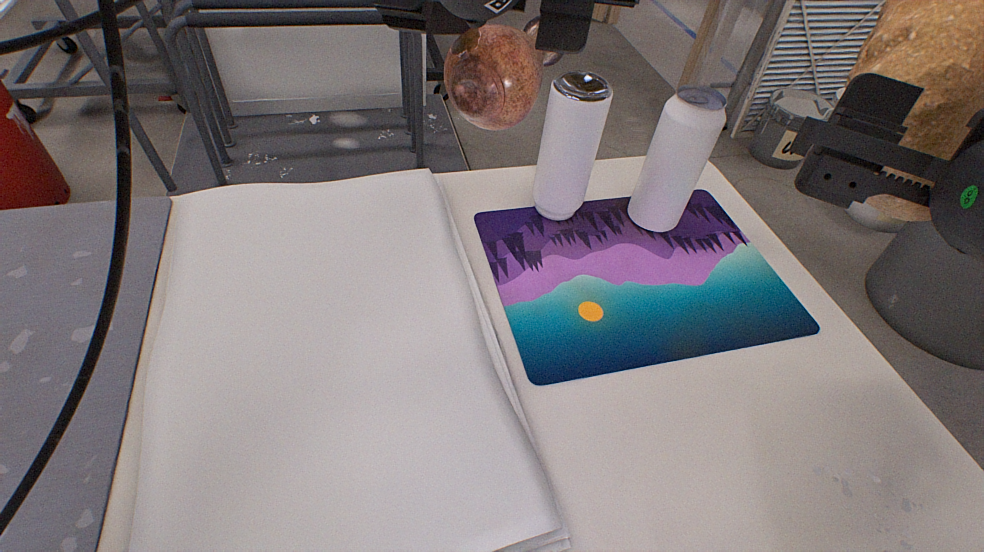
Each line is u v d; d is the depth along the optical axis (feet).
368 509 1.251
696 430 1.550
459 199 2.188
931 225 4.667
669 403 1.605
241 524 1.206
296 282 1.721
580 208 2.200
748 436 1.551
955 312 4.604
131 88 6.196
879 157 0.765
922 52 0.882
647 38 9.517
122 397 1.458
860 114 0.786
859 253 5.899
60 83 6.046
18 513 1.239
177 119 6.567
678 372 1.686
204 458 1.307
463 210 2.142
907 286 4.919
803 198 6.532
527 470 1.356
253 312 1.619
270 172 5.291
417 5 0.967
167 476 1.278
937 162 0.746
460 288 1.774
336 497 1.270
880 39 0.949
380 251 1.838
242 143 5.584
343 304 1.678
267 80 5.695
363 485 1.290
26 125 4.871
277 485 1.276
